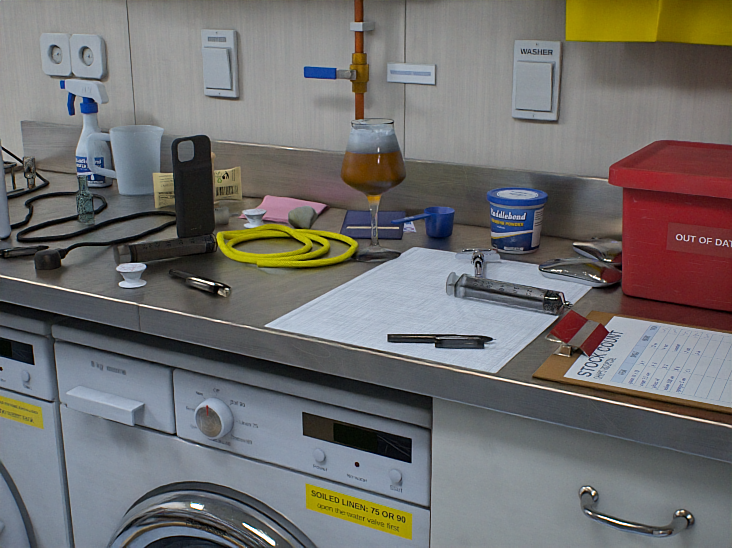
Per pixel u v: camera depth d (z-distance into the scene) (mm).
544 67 1517
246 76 1821
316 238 1550
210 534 1293
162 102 1934
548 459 1041
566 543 1056
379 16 1657
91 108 1906
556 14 1510
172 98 1919
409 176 1681
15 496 1573
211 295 1307
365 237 1573
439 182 1656
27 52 2078
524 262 1445
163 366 1324
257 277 1381
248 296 1302
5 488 1544
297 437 1233
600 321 1197
